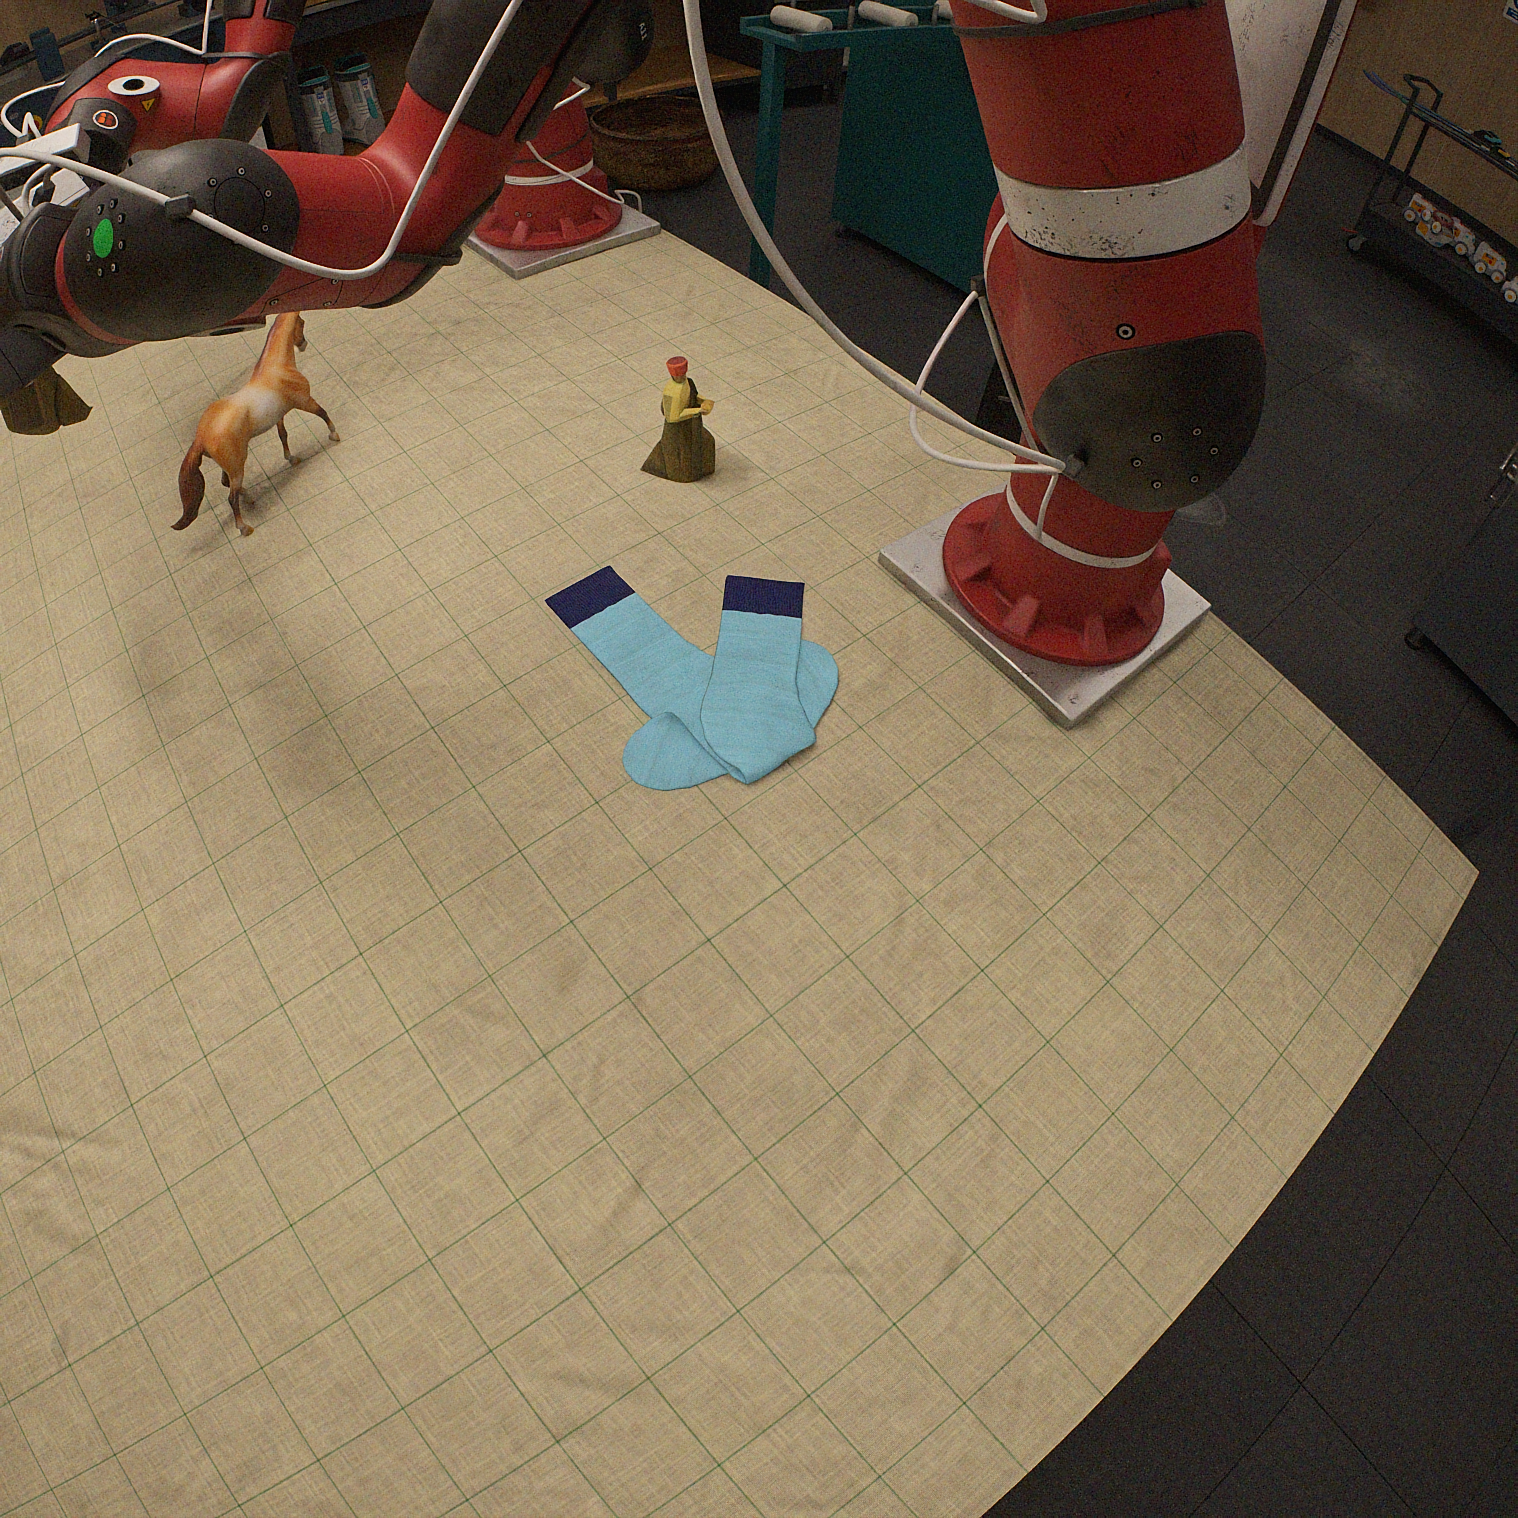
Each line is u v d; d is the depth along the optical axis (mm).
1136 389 341
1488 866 1548
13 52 1582
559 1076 548
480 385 909
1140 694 723
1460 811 1617
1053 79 239
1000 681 722
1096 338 329
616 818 644
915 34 1621
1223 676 740
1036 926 612
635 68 780
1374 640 1861
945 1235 504
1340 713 1734
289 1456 412
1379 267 3193
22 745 655
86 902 586
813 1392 455
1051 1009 581
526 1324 468
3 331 378
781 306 1013
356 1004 564
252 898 598
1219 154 250
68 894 588
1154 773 682
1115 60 223
